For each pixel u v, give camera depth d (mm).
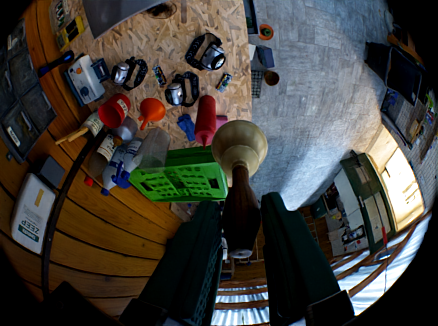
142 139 561
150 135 552
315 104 1391
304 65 1082
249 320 762
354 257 1378
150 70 362
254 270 3078
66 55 237
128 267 487
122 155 548
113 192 559
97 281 273
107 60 318
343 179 2260
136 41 291
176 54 332
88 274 254
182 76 373
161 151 617
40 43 123
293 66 1114
